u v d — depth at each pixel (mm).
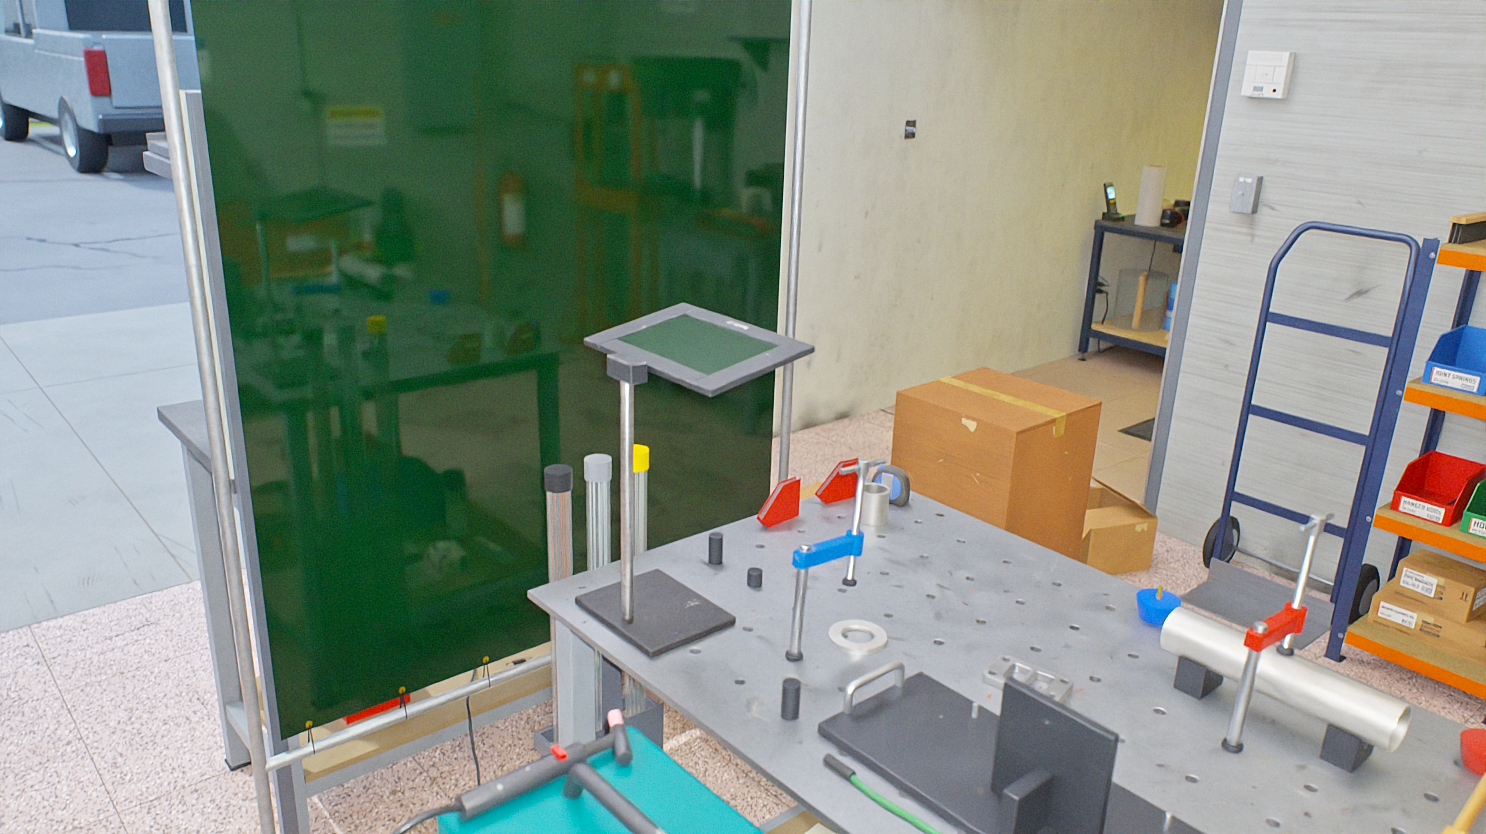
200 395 5166
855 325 5023
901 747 1370
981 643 1641
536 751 2743
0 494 4061
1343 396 3501
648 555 1876
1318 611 3455
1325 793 1339
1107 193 5894
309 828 2360
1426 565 3169
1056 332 6122
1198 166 3861
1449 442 3295
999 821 1204
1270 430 3700
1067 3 5390
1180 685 1536
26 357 5626
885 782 1331
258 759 2131
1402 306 3112
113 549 3682
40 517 3892
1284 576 3759
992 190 5407
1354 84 3304
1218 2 6283
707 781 2657
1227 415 3804
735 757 2747
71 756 2666
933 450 3170
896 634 1657
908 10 4698
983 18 5021
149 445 4560
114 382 5302
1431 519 3024
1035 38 5303
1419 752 1423
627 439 1552
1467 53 3073
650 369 1531
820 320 4865
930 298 5322
